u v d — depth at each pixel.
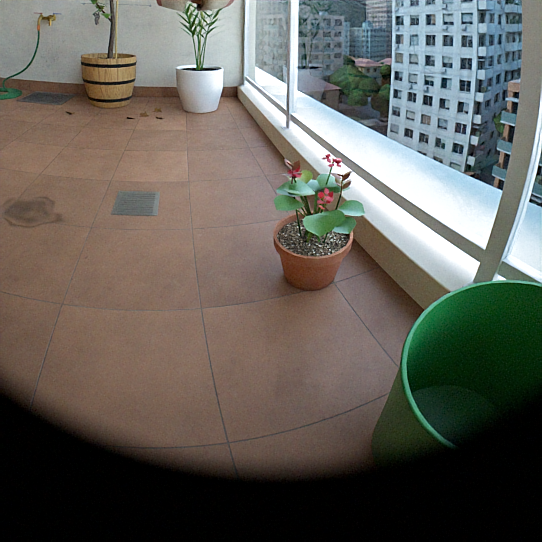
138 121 1.602
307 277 0.461
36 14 1.954
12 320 0.217
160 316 0.360
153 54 2.250
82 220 0.618
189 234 0.660
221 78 1.983
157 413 0.147
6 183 0.663
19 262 0.373
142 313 0.357
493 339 0.175
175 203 0.813
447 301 0.209
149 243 0.592
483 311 0.200
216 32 2.413
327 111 2.011
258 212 0.803
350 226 0.451
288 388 0.223
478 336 0.189
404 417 0.085
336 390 0.213
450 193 0.817
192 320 0.365
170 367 0.244
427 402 0.153
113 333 0.287
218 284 0.481
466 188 0.827
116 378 0.192
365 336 0.326
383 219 0.610
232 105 2.142
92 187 0.810
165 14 2.295
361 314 0.385
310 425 0.150
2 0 1.850
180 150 1.256
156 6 2.276
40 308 0.278
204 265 0.541
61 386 0.136
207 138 1.442
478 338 0.188
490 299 0.202
